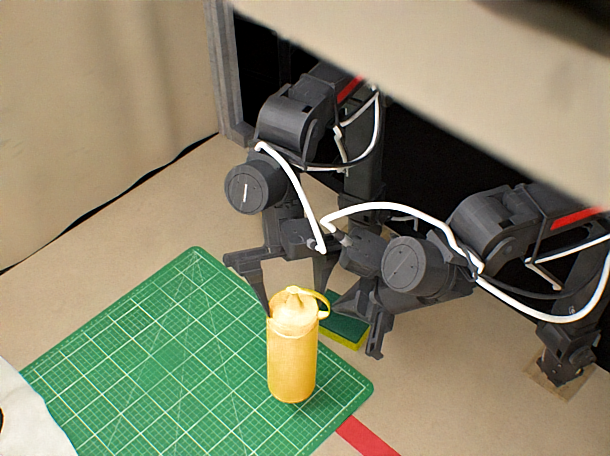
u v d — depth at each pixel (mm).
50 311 1399
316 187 1596
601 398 1264
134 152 1572
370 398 1271
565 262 2386
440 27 67
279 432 1231
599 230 1048
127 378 1301
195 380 1296
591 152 63
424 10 67
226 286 1426
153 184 1610
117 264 1469
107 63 1403
